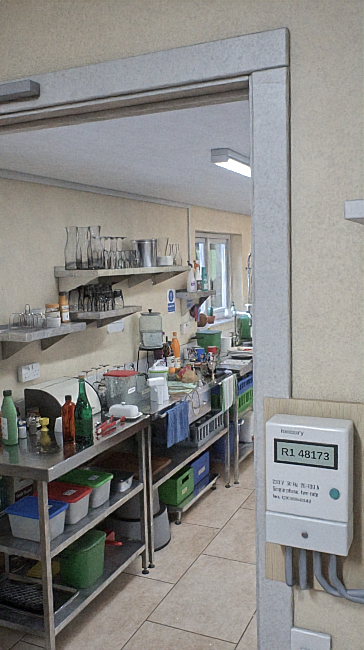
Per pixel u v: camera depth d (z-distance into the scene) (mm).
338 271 953
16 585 2821
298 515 945
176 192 4255
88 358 3789
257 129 970
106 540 3215
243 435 5032
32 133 2214
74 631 2812
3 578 2934
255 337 1009
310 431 921
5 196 3059
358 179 926
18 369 3166
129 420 3125
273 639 1053
